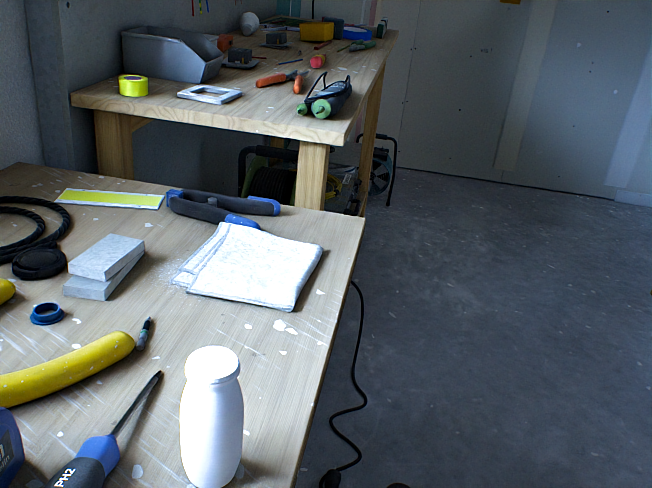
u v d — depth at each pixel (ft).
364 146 7.317
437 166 10.918
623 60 9.603
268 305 2.073
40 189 2.777
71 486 1.237
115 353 1.710
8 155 3.054
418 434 5.037
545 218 9.603
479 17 9.691
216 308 2.050
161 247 2.396
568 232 9.188
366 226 8.655
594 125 10.123
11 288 1.949
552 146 10.399
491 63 9.970
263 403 1.658
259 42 5.127
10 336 1.808
